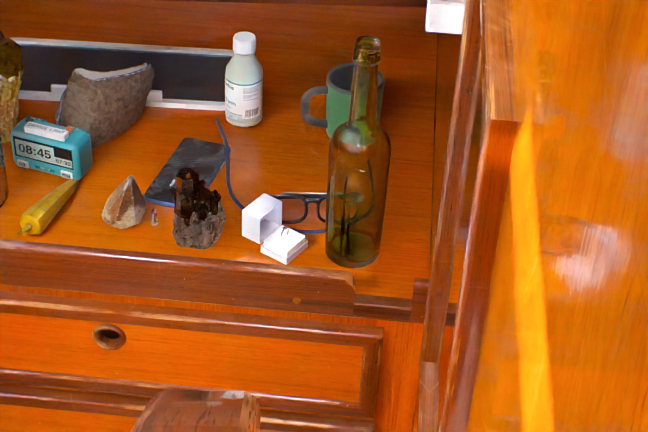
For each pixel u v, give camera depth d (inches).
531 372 20.63
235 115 69.89
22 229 61.28
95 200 64.59
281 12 81.39
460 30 42.66
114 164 67.18
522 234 23.66
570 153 18.50
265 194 62.19
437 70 75.06
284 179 66.80
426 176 67.61
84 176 66.20
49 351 63.30
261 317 60.98
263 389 63.61
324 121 69.58
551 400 18.18
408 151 69.42
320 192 66.03
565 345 17.35
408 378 62.92
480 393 29.21
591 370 15.19
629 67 14.51
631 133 14.04
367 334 60.39
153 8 81.04
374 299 59.46
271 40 78.46
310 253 61.97
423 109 72.91
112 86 66.62
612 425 13.63
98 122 66.59
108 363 63.46
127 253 58.91
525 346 21.71
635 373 12.71
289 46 77.97
